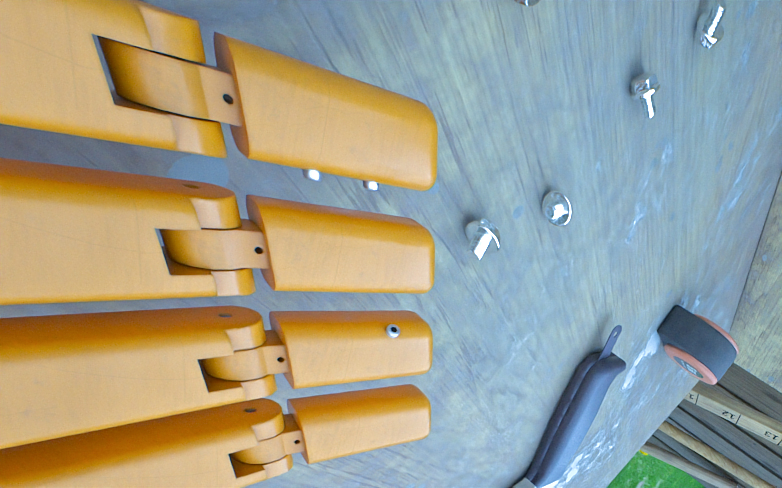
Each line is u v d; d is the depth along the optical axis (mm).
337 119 65
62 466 64
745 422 715
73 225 52
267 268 71
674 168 237
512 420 267
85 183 53
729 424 976
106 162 83
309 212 71
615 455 511
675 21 173
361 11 98
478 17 117
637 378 404
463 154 138
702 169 262
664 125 208
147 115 52
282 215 68
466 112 130
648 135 203
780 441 705
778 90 277
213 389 74
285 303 123
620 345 326
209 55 85
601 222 216
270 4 87
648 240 263
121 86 52
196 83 55
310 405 92
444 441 224
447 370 193
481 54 124
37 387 57
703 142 244
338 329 84
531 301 210
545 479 323
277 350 79
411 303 157
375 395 102
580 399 289
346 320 86
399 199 131
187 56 53
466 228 153
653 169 223
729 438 1043
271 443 87
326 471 174
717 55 207
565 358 272
